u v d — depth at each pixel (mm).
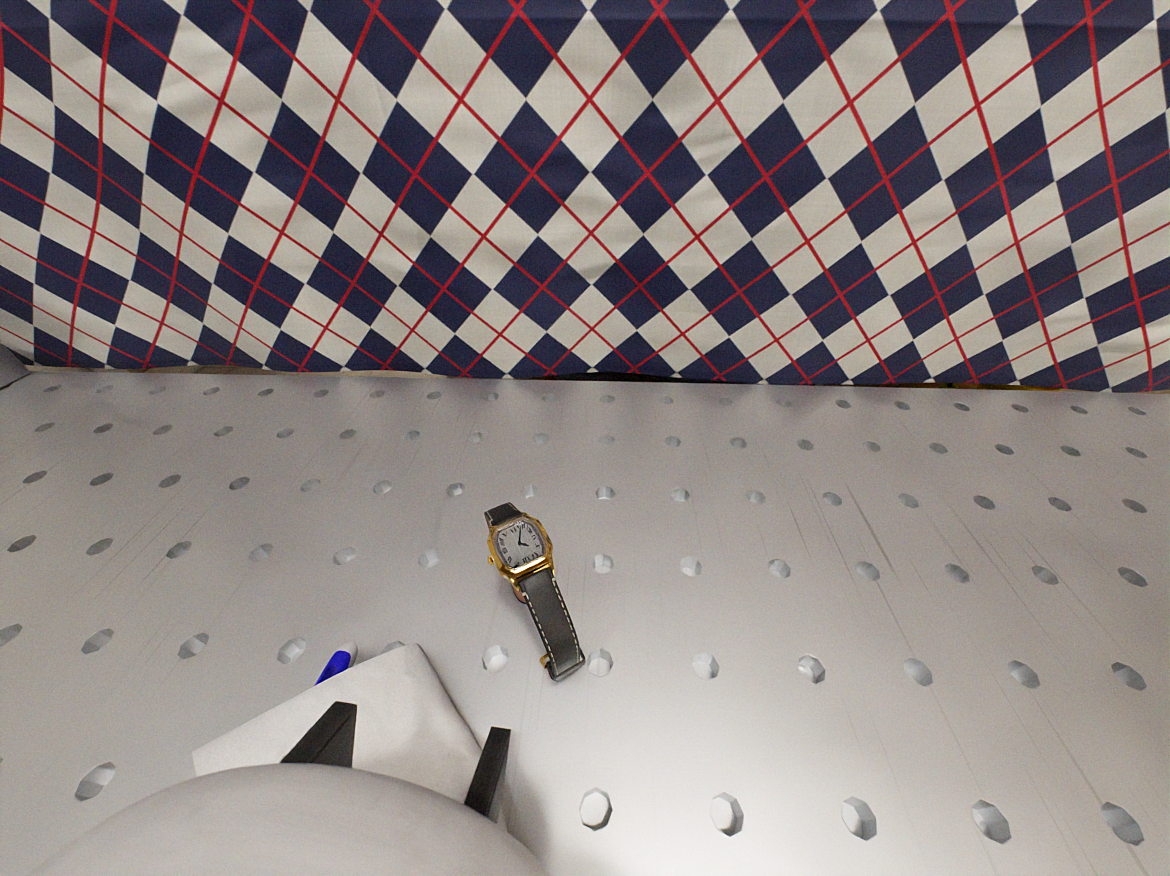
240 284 331
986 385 687
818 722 179
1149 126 247
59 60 243
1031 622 211
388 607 217
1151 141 252
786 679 192
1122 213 279
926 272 307
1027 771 165
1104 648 201
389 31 227
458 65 237
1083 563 237
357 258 320
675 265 315
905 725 178
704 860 147
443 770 157
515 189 281
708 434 322
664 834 152
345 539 248
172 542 246
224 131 266
